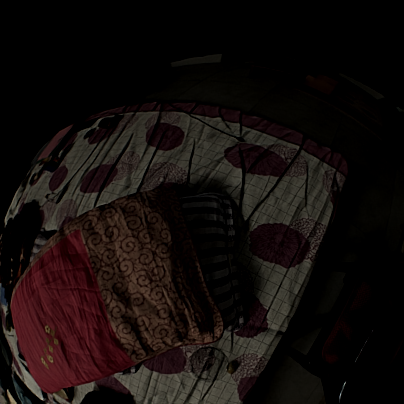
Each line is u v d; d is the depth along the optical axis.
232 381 0.625
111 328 0.327
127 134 0.402
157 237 0.342
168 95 0.674
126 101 0.524
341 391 0.440
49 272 0.253
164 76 0.515
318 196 0.518
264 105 0.784
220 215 0.459
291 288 0.574
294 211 0.522
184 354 0.593
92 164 0.414
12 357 0.528
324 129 0.851
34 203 0.385
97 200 0.460
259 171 0.489
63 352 0.300
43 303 0.264
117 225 0.302
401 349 0.993
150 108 0.373
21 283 0.237
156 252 0.344
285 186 0.506
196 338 0.449
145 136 0.419
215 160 0.472
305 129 0.853
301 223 0.537
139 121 0.390
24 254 0.370
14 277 0.370
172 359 0.594
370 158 0.910
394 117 0.683
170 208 0.371
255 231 0.531
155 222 0.338
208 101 0.746
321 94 0.716
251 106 0.785
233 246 0.500
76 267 0.285
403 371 0.999
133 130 0.400
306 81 0.599
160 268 0.352
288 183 0.504
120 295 0.335
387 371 1.014
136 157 0.439
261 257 0.549
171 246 0.361
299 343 1.158
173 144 0.443
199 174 0.480
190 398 0.629
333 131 0.853
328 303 1.119
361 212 1.009
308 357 0.729
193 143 0.448
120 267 0.328
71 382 0.317
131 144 0.418
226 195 0.501
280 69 0.442
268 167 0.486
